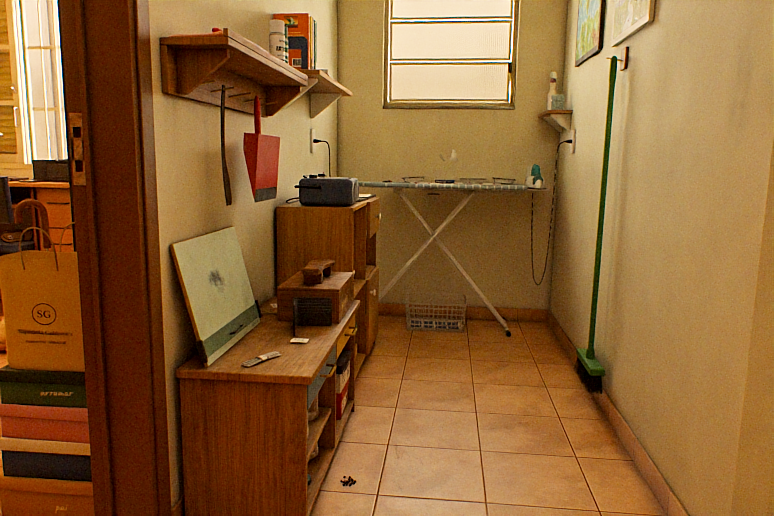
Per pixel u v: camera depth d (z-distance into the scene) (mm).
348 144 3723
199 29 1648
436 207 3723
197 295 1576
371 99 3665
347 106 3688
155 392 1436
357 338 2847
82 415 1562
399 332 3477
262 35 2196
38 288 1541
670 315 1739
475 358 3035
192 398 1551
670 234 1758
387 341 3300
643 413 1945
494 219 3694
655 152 1908
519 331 3531
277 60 1809
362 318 2829
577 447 2099
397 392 2575
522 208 3665
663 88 1854
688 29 1671
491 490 1817
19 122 3947
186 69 1477
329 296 1969
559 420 2317
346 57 3643
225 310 1727
